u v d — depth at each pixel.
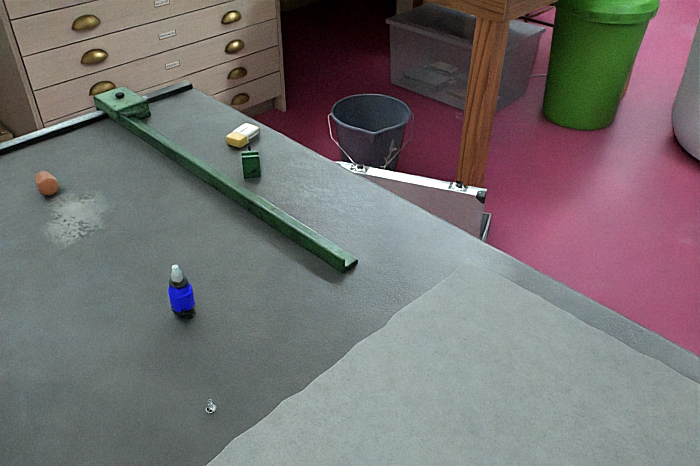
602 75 2.679
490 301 0.792
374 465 0.609
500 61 2.144
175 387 0.685
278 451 0.620
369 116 2.562
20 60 2.043
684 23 4.013
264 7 2.645
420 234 0.905
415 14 3.798
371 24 3.964
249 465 0.608
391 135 2.331
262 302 0.791
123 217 0.934
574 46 2.654
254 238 0.895
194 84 2.562
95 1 2.132
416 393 0.678
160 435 0.636
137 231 0.907
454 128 2.870
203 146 1.103
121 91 1.201
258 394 0.678
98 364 0.710
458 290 0.808
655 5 2.544
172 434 0.637
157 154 1.080
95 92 2.255
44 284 0.815
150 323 0.761
